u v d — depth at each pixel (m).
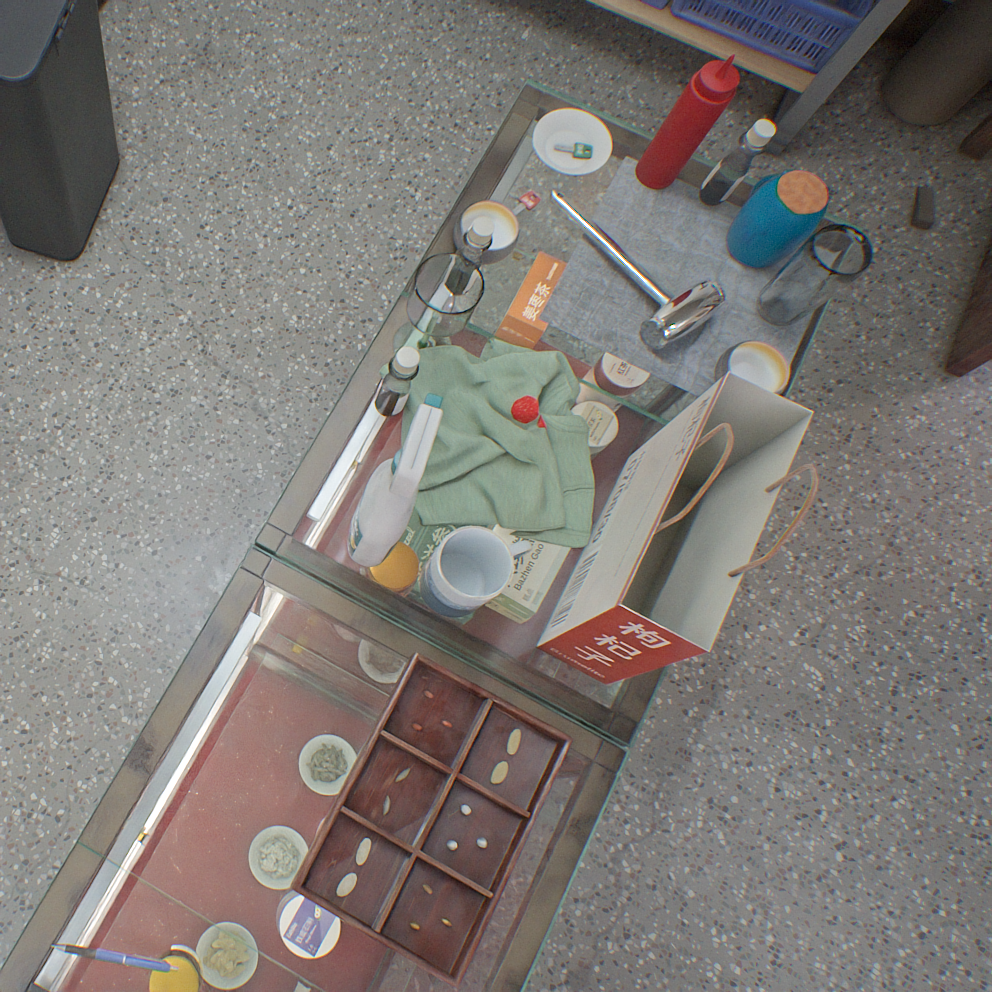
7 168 2.041
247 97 2.507
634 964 1.908
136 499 2.185
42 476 2.200
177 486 2.194
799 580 2.137
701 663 2.082
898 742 2.036
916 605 2.122
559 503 1.139
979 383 2.279
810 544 2.162
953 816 1.993
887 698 2.062
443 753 1.061
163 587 2.126
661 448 1.034
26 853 1.963
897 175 2.446
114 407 2.250
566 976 1.901
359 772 1.036
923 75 2.382
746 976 1.903
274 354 2.292
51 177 2.045
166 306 2.328
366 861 1.028
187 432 2.233
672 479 0.925
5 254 2.368
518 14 2.589
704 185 1.252
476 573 1.119
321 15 2.585
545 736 1.067
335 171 2.442
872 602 2.123
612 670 1.035
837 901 1.944
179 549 2.151
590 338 1.216
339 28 2.573
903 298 2.344
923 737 2.039
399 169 2.445
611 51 2.555
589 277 1.241
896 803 2.000
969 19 2.229
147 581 2.130
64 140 2.015
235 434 2.232
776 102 2.510
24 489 2.191
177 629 2.099
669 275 1.242
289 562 1.143
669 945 1.918
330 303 2.333
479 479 1.142
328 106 2.500
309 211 2.407
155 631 2.097
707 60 2.548
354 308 2.329
